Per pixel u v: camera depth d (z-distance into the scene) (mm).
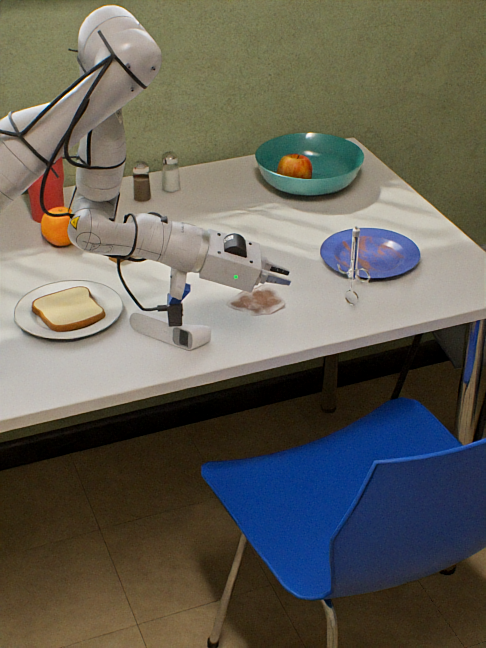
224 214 2278
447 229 2216
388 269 2080
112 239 1716
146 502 2627
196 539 2524
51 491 2663
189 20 2314
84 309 1952
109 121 1603
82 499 2638
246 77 2429
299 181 2259
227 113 2458
